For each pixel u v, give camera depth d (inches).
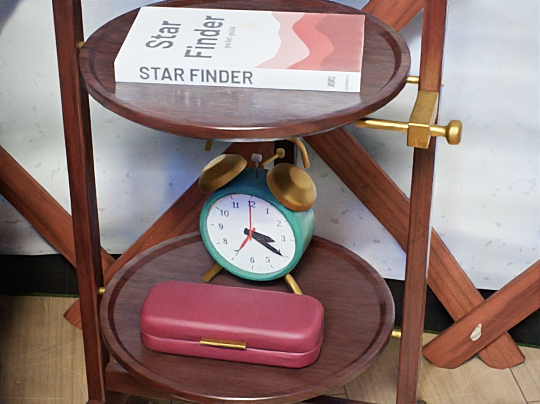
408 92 50.61
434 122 37.77
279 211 42.82
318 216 53.44
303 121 35.23
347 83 37.19
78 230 44.06
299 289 44.71
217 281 45.99
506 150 50.71
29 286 59.09
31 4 51.07
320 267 46.79
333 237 54.06
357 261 46.82
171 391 40.48
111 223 55.19
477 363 54.69
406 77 37.97
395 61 39.23
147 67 37.60
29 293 59.18
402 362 43.51
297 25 40.10
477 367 54.45
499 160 50.86
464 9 48.44
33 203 54.20
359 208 52.74
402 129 36.67
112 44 40.42
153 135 53.75
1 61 52.65
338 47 38.58
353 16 40.76
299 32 39.60
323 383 40.56
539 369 54.33
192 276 46.27
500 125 50.42
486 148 50.89
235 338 41.15
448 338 53.54
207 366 41.64
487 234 52.00
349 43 38.85
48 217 54.48
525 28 48.20
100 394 47.77
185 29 39.81
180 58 37.86
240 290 42.84
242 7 43.19
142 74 37.73
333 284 45.82
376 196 51.37
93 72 38.35
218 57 37.92
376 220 52.77
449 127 36.19
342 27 39.96
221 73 37.45
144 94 37.20
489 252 52.64
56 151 54.30
